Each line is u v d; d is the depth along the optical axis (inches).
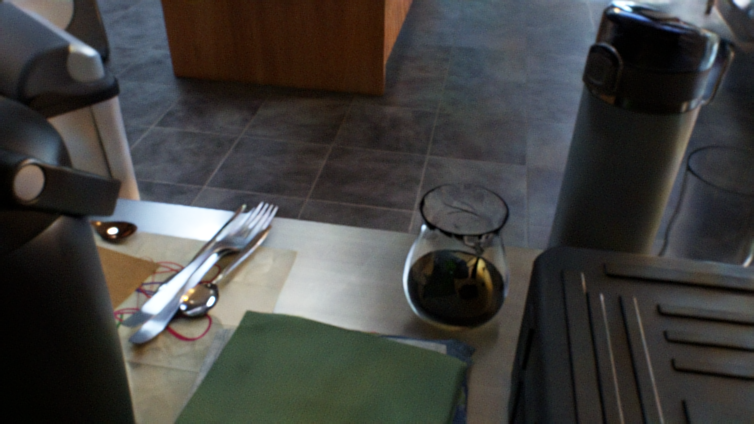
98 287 12.68
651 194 18.94
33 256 10.68
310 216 79.93
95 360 12.83
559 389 13.90
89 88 56.50
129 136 94.80
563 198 20.66
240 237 25.17
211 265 23.56
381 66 103.80
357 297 23.01
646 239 20.12
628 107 17.50
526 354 16.38
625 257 17.47
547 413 13.46
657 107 17.26
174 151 91.65
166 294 21.48
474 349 20.42
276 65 106.89
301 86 108.29
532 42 126.51
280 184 85.45
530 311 16.37
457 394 18.68
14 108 11.21
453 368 19.21
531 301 16.93
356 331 20.38
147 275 23.59
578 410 13.40
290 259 24.55
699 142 96.25
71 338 11.99
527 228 78.73
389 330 21.77
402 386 18.74
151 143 93.31
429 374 19.08
